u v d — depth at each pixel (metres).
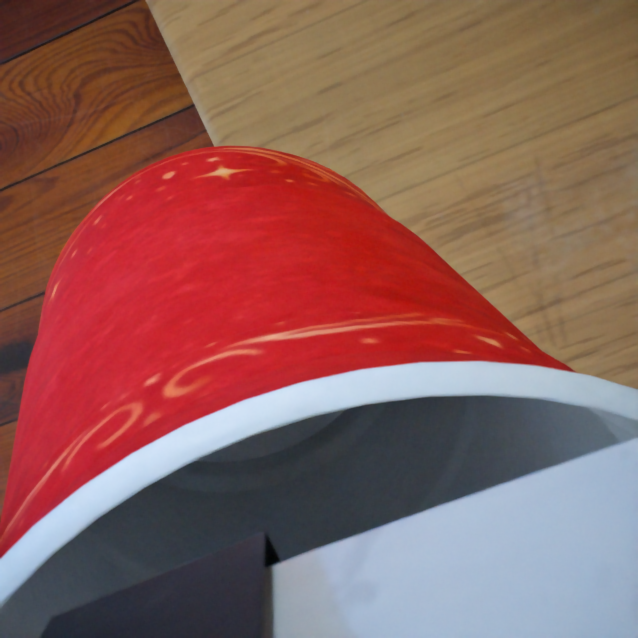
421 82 0.332
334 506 0.216
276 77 0.337
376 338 0.127
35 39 1.134
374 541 0.065
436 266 0.164
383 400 0.107
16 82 1.147
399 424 0.218
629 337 0.341
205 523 0.216
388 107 0.335
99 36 1.126
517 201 0.336
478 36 0.327
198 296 0.148
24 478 0.143
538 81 0.328
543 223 0.337
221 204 0.176
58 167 1.161
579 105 0.328
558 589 0.051
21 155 1.163
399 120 0.335
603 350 0.343
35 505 0.128
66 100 1.144
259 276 0.149
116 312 0.156
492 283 0.343
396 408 0.221
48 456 0.139
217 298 0.146
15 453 0.159
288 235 0.161
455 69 0.330
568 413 0.164
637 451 0.064
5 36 1.138
